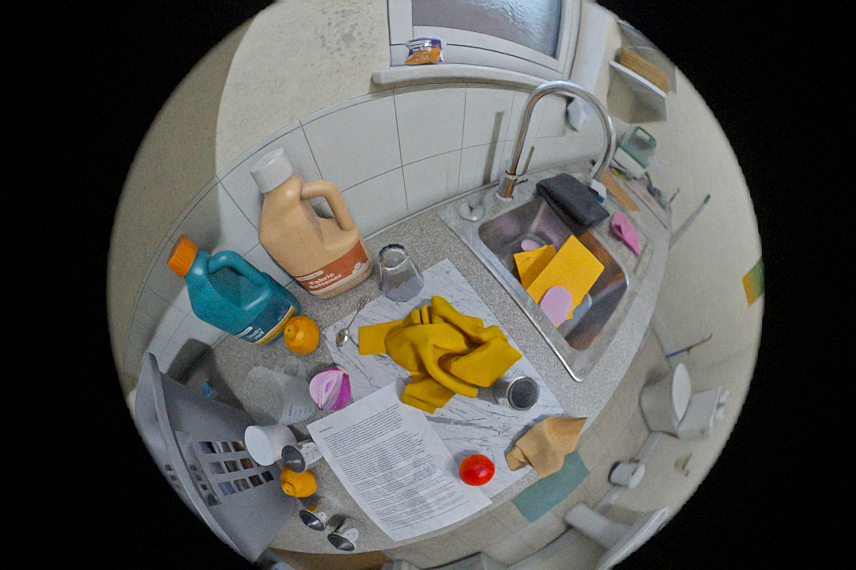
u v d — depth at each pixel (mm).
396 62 225
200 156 95
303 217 215
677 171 481
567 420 250
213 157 116
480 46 232
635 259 442
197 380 262
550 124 431
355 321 361
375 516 194
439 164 399
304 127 188
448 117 303
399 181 382
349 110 207
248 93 86
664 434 581
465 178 479
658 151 550
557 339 342
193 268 134
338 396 251
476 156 431
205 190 135
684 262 728
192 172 98
